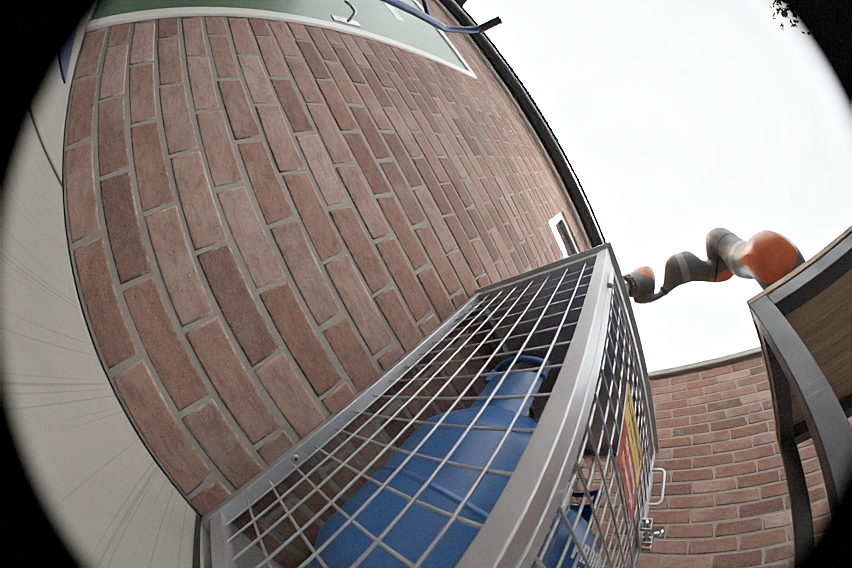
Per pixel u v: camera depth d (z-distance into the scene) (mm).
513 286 739
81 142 179
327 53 676
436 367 677
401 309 647
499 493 264
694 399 1156
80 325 174
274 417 391
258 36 495
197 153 371
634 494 373
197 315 341
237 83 443
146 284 285
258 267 438
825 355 178
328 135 616
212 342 350
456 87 1290
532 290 737
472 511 243
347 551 204
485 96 1582
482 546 123
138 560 67
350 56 756
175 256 328
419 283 713
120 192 254
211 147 395
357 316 561
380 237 662
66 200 169
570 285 665
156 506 153
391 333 613
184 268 337
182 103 344
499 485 272
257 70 487
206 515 242
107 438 138
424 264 744
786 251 345
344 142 651
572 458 193
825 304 171
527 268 1192
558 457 176
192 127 364
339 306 540
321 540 234
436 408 642
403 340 627
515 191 1355
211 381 333
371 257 625
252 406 369
